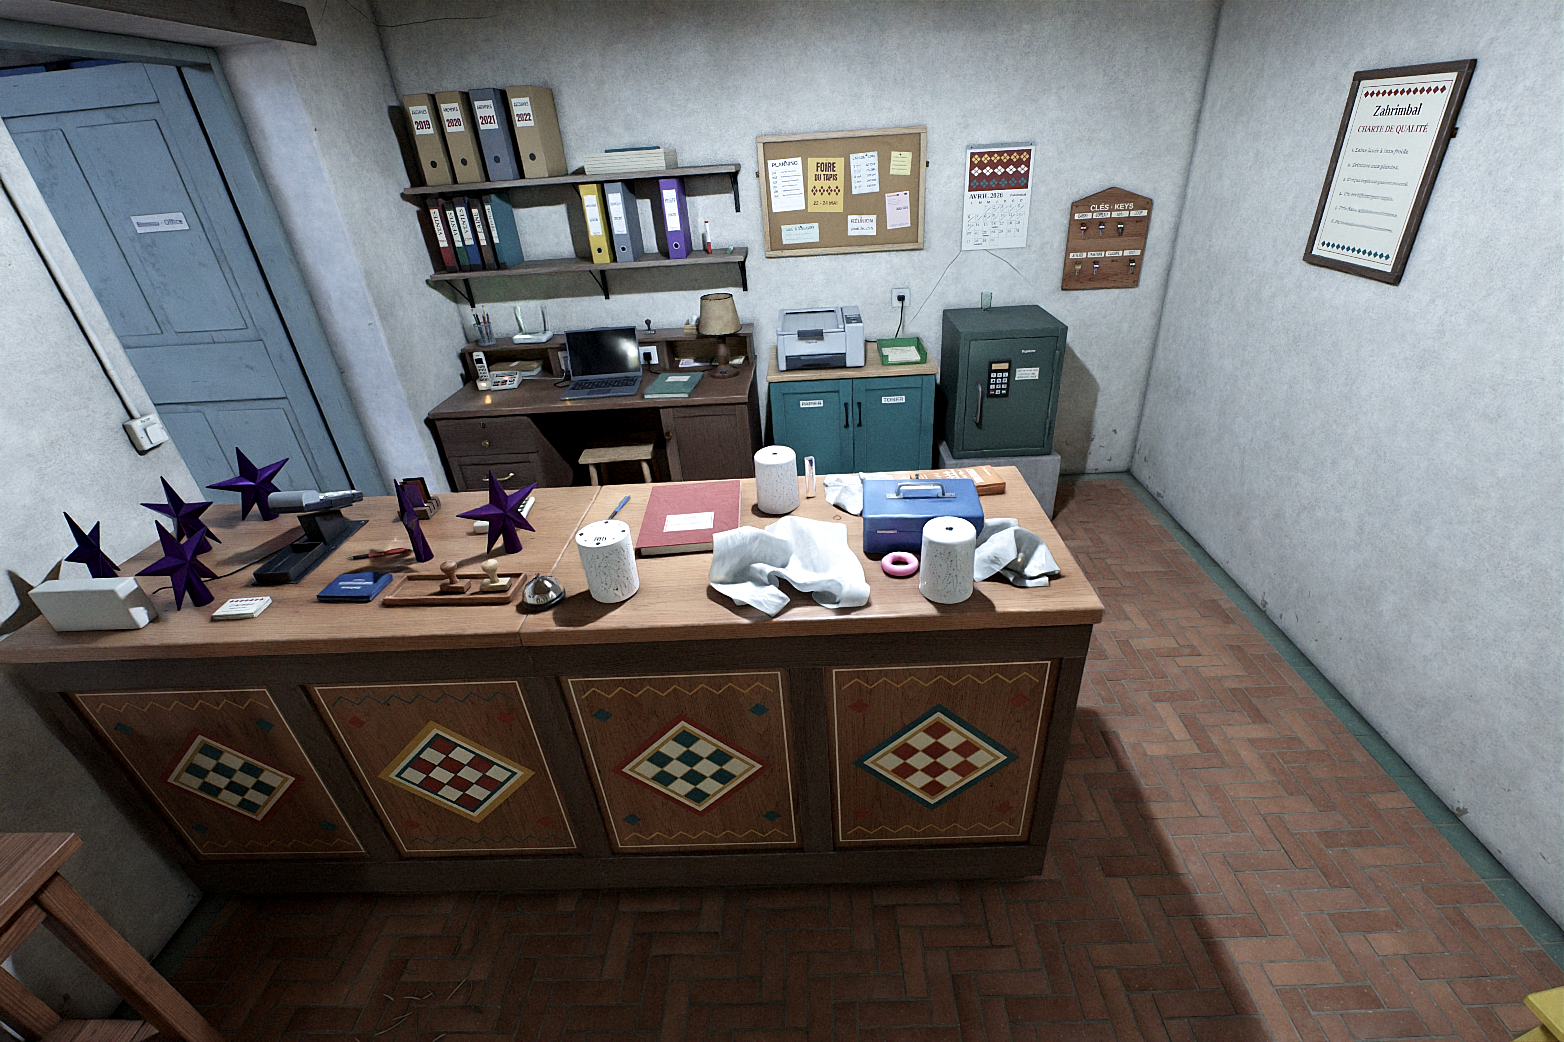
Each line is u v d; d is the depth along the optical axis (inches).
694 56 110.07
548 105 110.36
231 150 92.46
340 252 101.00
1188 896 66.16
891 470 125.67
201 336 107.39
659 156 108.21
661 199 120.78
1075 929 64.15
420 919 68.46
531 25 108.03
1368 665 83.07
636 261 116.37
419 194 113.32
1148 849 70.77
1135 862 69.59
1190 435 121.77
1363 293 81.21
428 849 65.43
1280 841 70.52
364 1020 60.42
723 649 51.68
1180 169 117.62
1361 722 83.51
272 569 59.40
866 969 62.13
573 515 65.75
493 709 55.92
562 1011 60.39
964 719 56.06
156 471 68.95
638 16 107.39
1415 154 72.41
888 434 122.10
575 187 119.89
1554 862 61.52
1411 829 70.69
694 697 55.04
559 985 62.33
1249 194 101.70
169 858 68.22
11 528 55.90
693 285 128.18
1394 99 74.62
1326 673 90.40
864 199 120.09
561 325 132.12
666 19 107.57
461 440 118.03
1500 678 66.24
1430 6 69.97
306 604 54.86
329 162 96.20
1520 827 64.67
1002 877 68.83
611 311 130.71
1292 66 90.92
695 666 52.56
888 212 121.06
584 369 122.93
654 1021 59.31
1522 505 63.44
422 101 104.69
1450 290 69.73
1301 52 89.08
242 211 96.37
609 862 65.11
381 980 63.41
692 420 116.24
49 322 59.39
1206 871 68.27
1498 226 64.28
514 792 61.08
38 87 89.98
